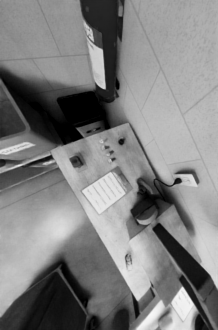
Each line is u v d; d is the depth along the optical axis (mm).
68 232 1163
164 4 206
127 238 554
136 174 605
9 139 466
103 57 353
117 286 1288
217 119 221
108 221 528
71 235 1170
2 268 962
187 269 238
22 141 521
